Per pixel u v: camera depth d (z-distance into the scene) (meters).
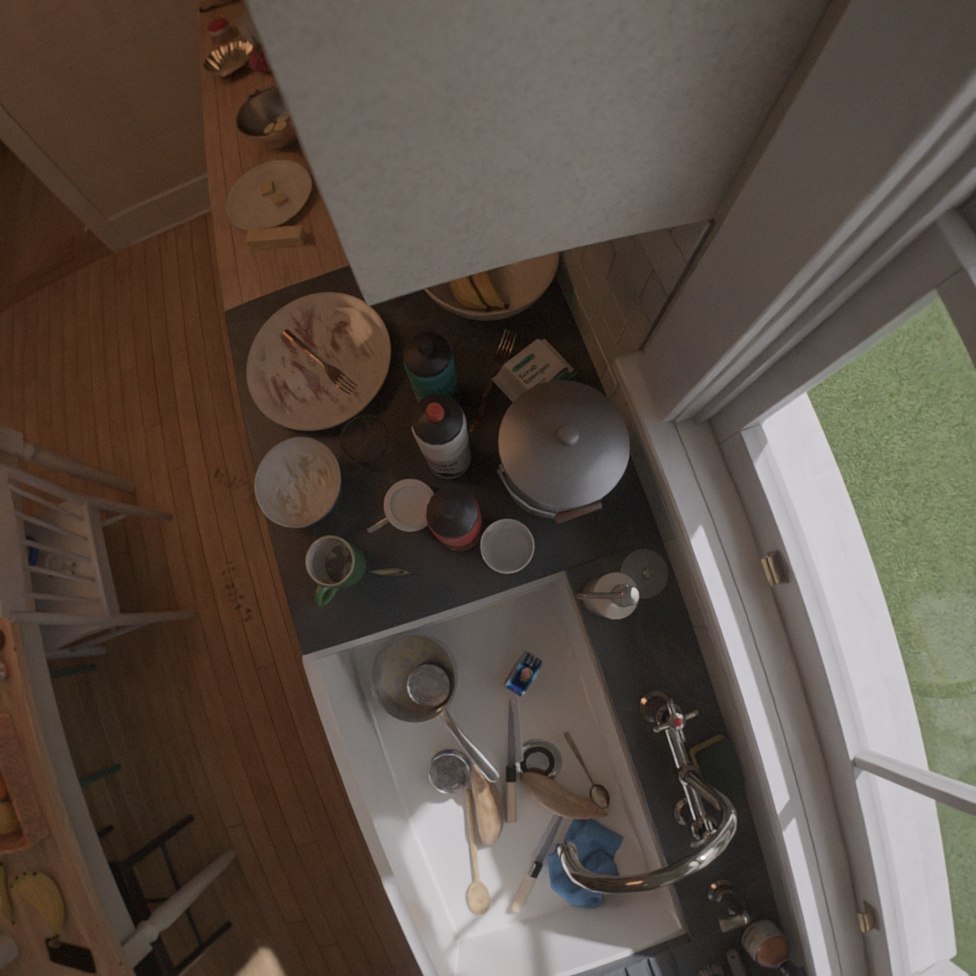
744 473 0.659
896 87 0.204
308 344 0.935
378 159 0.281
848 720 0.572
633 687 0.846
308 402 0.912
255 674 1.700
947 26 0.158
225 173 1.027
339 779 1.641
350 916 1.545
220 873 1.557
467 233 0.380
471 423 0.923
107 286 1.973
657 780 0.817
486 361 0.945
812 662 0.611
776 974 0.739
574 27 0.225
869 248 0.321
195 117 1.591
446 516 0.684
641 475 0.890
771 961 0.665
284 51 0.192
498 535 0.876
